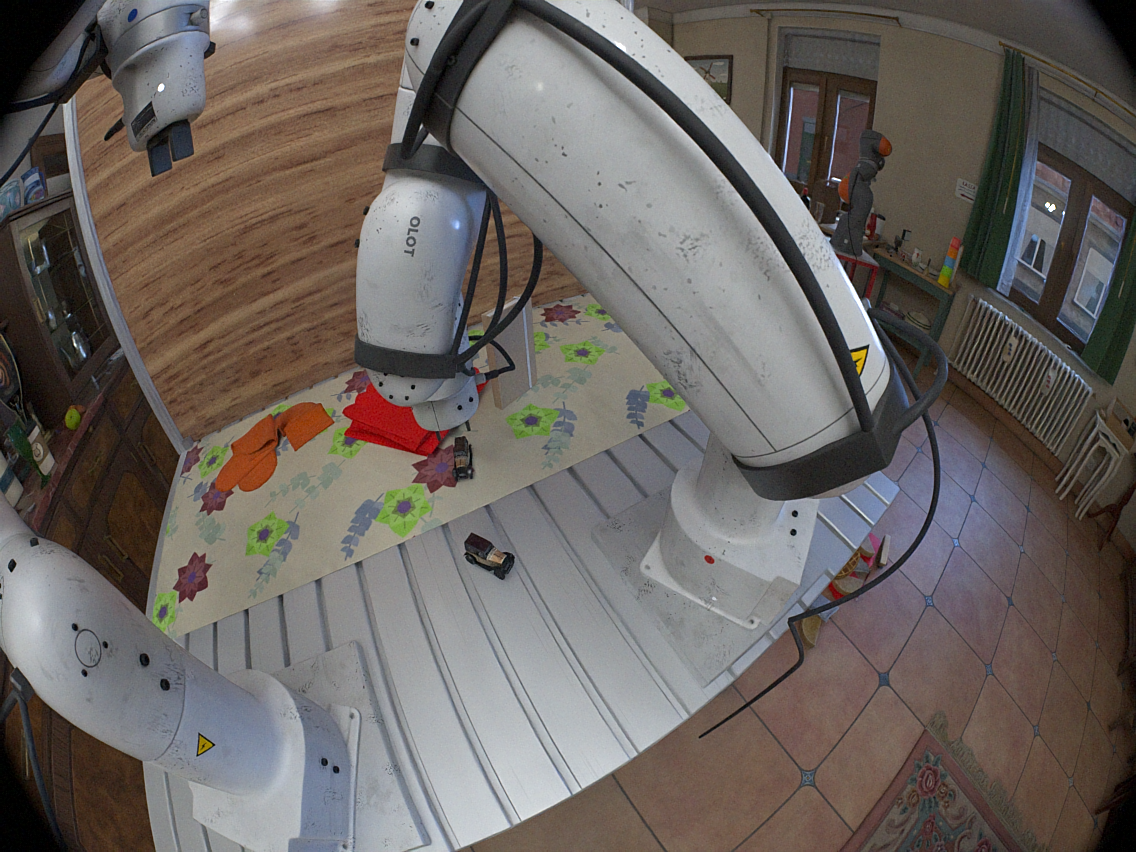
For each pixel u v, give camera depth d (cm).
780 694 99.3
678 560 34.1
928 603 111.8
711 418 14.5
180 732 9.4
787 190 9.5
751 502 28.1
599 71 8.3
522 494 46.8
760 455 14.3
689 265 10.7
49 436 50.8
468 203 23.9
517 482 48.1
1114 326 73.9
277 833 12.4
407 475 48.7
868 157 166.3
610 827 75.3
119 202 24.8
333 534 41.5
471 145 11.0
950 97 136.0
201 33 8.1
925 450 175.1
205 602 32.0
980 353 199.9
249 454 50.2
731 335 11.5
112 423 75.6
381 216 20.2
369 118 45.7
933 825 50.9
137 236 30.2
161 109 8.9
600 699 31.1
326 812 16.6
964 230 178.9
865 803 66.9
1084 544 103.9
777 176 9.4
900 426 11.5
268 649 30.0
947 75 127.3
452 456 51.3
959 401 211.7
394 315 24.0
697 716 97.7
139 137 9.0
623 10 7.8
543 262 78.9
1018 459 164.9
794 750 85.4
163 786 14.2
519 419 56.6
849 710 90.7
